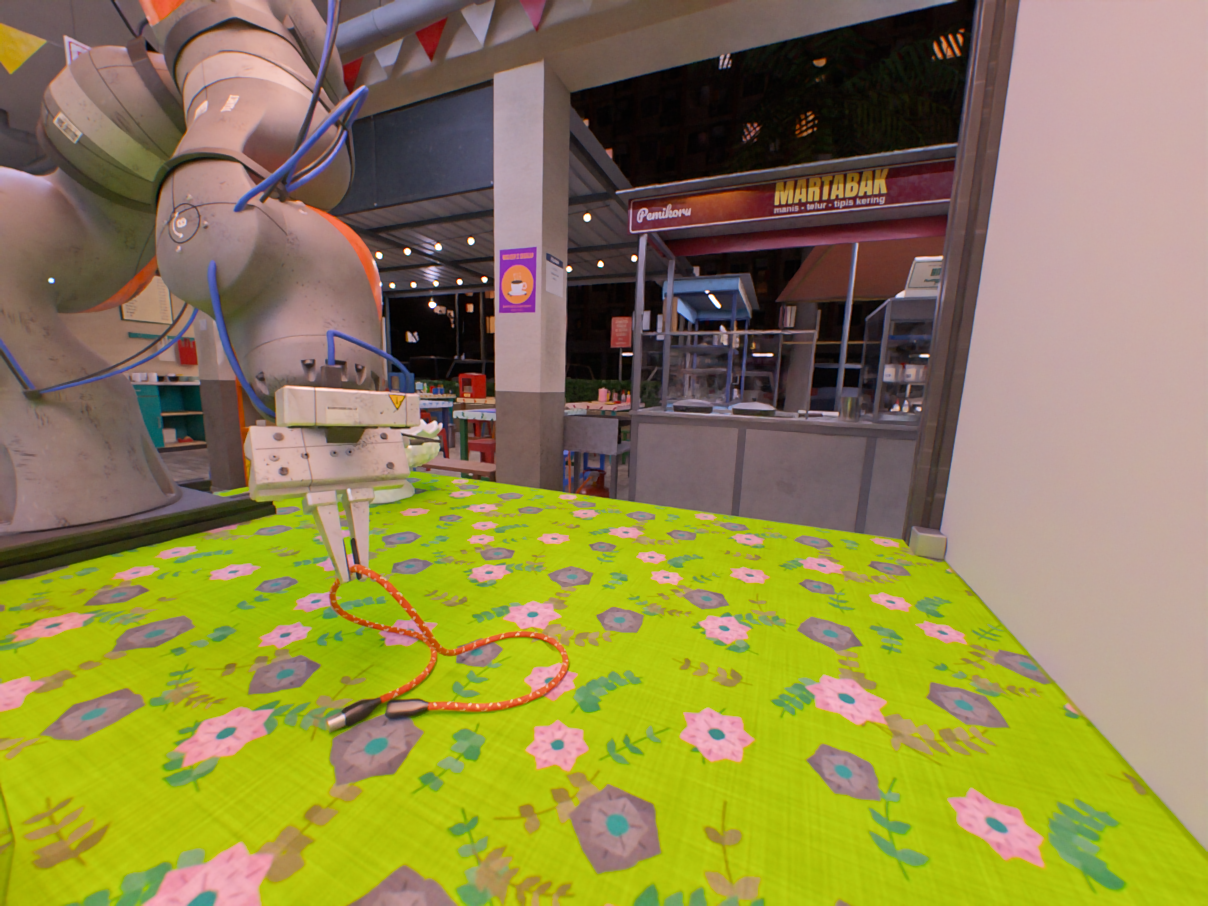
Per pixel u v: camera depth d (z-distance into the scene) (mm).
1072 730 318
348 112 415
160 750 279
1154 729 272
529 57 2187
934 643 428
